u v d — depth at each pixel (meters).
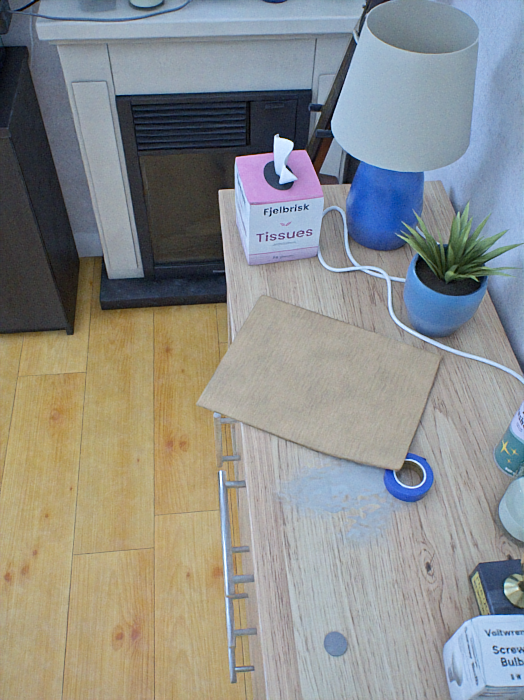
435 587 0.749
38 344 1.957
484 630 0.615
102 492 1.674
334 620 0.725
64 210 1.968
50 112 1.783
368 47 0.842
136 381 1.884
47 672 1.417
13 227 1.619
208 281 2.068
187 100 1.598
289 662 0.697
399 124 0.864
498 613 0.693
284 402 0.892
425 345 0.964
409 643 0.712
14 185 1.525
